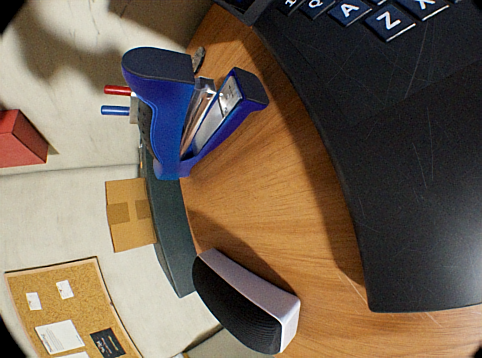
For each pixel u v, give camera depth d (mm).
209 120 129
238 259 152
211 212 185
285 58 71
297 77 68
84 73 173
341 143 57
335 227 76
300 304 94
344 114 54
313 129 81
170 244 270
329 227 79
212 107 122
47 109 172
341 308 69
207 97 87
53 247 319
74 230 423
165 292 636
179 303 658
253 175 122
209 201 186
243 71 95
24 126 133
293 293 100
